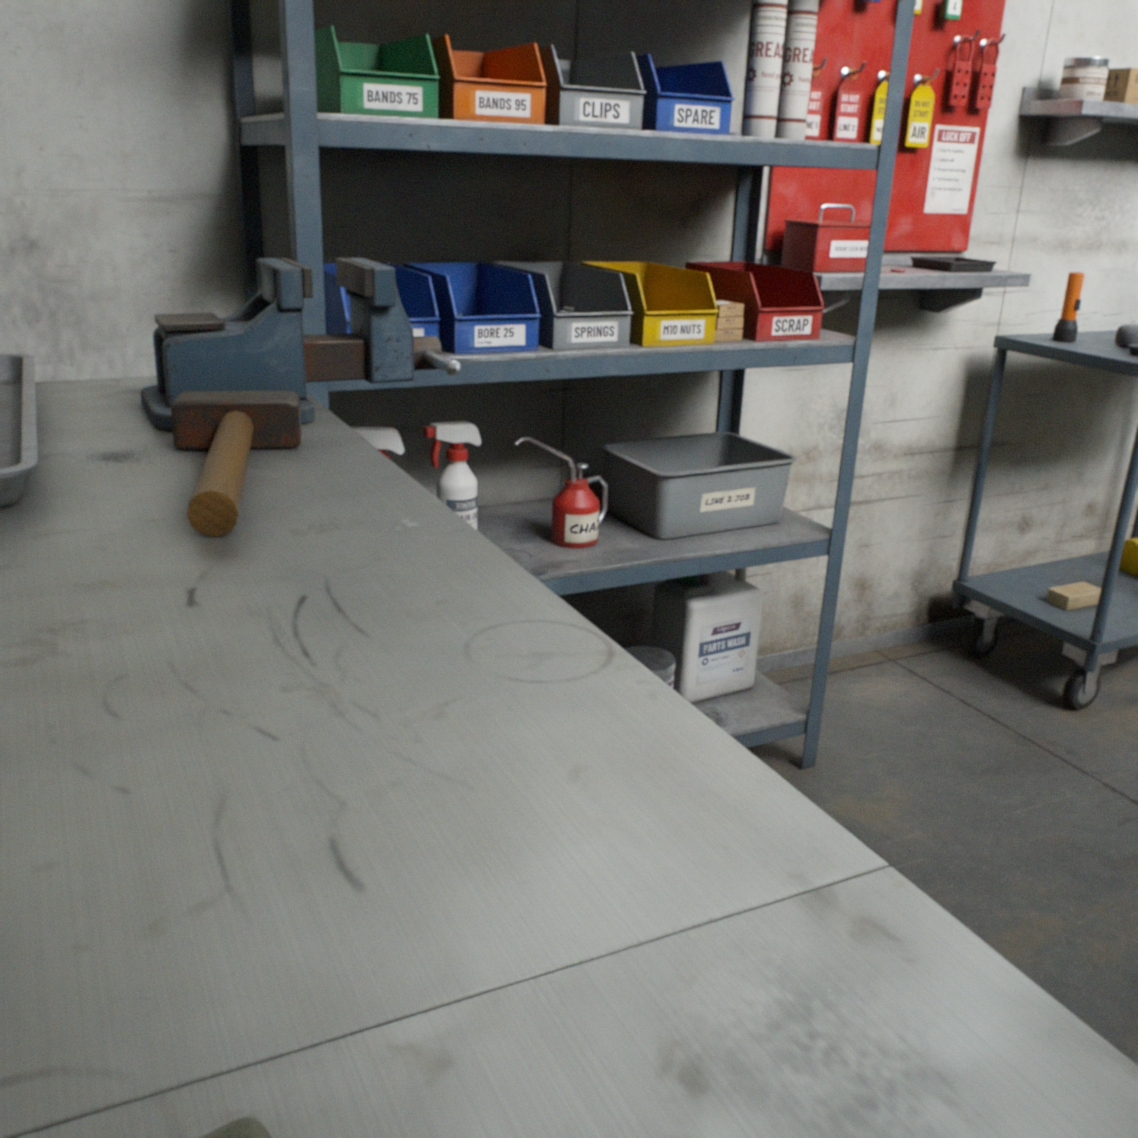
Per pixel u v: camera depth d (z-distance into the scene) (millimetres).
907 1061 297
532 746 452
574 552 1870
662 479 1896
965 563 2645
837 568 2041
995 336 2466
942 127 2290
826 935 346
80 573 616
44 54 1558
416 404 1989
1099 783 2173
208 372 950
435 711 477
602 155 1566
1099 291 2682
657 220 2081
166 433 927
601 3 1893
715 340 1802
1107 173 2562
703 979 325
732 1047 300
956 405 2594
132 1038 295
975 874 1873
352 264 1006
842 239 2099
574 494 1870
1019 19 2301
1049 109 2311
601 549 1890
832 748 2269
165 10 1607
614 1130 273
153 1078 282
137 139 1647
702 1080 289
